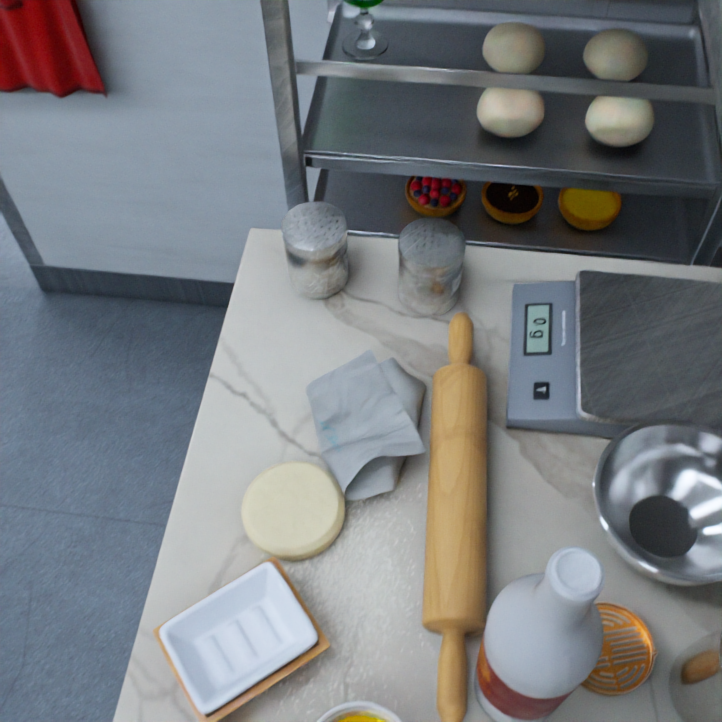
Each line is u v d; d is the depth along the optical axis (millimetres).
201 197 1832
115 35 1510
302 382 916
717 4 397
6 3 1415
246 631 744
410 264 896
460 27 1242
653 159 1077
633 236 1194
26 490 1874
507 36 1138
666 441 816
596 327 885
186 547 813
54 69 1526
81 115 1681
